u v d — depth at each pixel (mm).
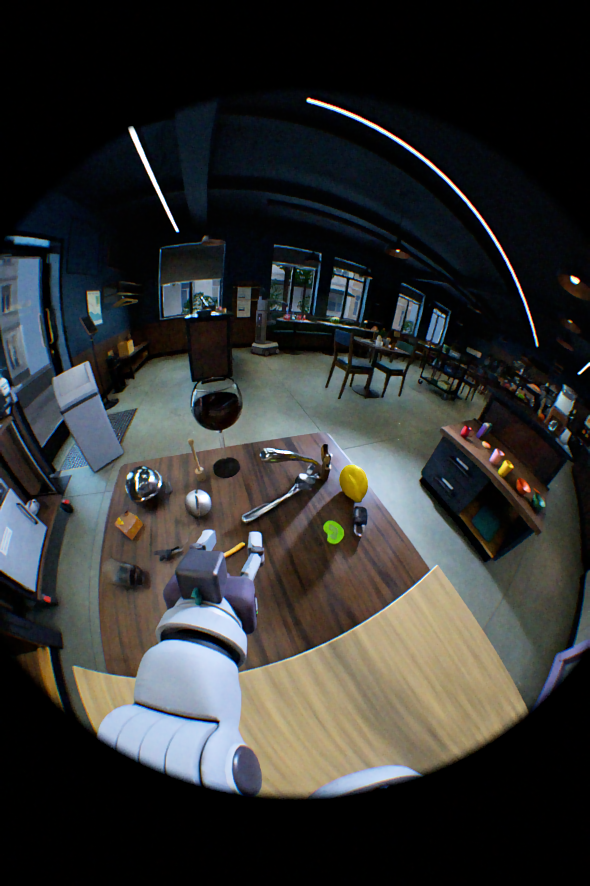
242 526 337
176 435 1643
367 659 161
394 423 2230
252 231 2546
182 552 276
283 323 4208
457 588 774
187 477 404
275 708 98
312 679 140
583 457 1515
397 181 717
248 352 4004
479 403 3865
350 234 2794
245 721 73
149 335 3243
